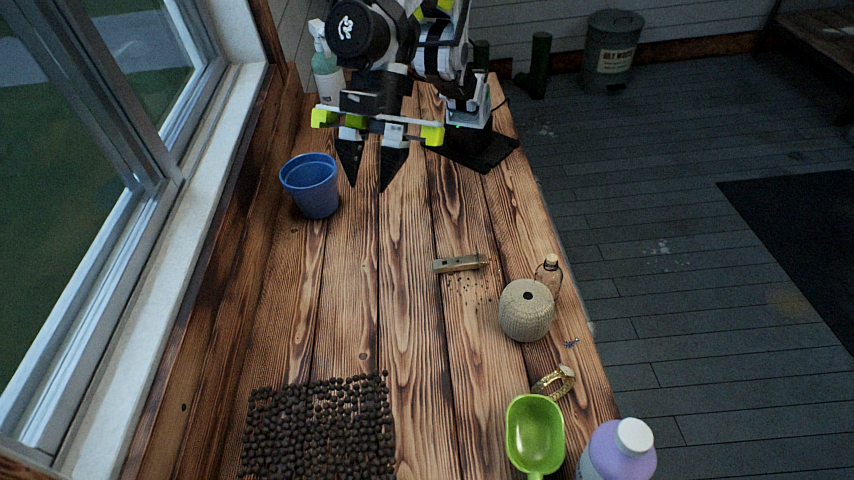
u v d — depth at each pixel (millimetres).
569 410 585
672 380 1464
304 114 1147
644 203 2017
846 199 1919
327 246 824
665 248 1833
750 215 1907
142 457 447
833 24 2441
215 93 908
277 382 649
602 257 1831
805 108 2385
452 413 597
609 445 428
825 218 1859
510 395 606
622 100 2590
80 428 459
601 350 1557
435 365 645
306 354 676
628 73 2595
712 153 2206
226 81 959
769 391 1413
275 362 672
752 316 1593
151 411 478
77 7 522
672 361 1508
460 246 795
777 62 2718
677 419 1381
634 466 416
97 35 551
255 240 775
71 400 459
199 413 545
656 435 1355
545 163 2268
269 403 629
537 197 863
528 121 2531
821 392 1397
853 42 2330
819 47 2328
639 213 1978
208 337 598
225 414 608
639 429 411
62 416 446
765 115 2375
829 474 1247
